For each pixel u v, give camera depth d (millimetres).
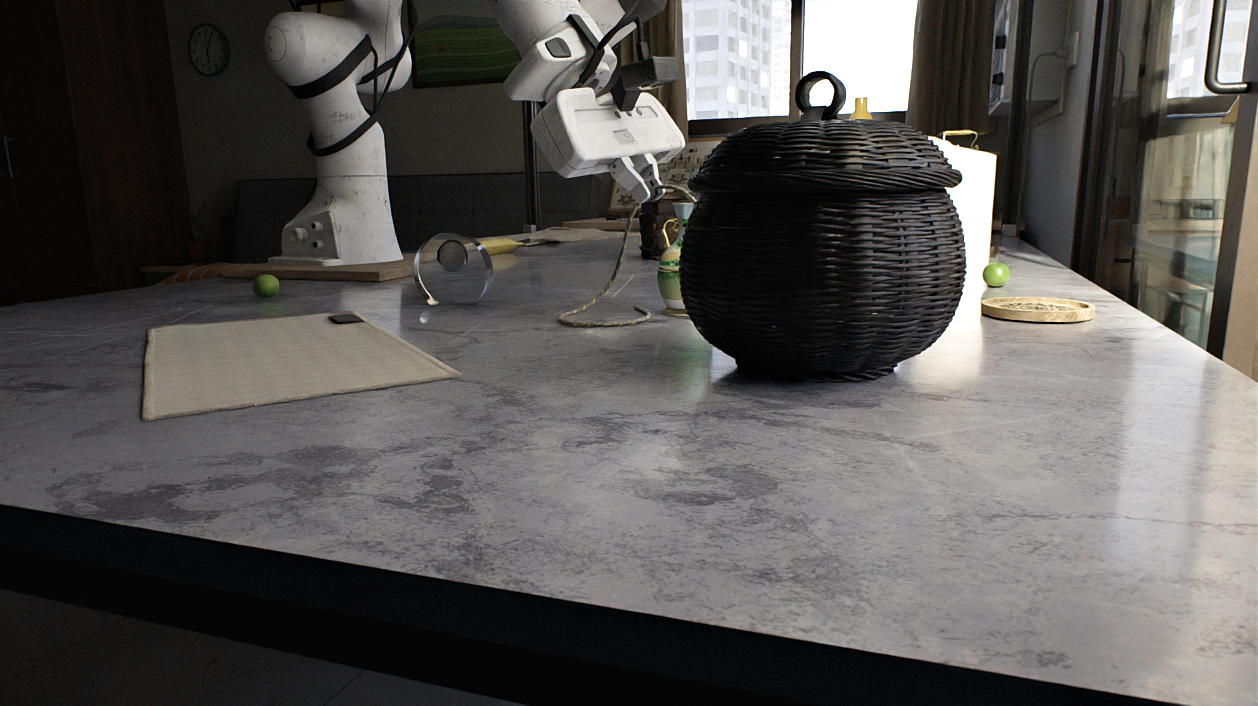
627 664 260
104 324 842
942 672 225
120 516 338
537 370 593
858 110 2644
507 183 3331
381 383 554
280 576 305
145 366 618
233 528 324
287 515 336
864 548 296
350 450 419
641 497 348
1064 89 1961
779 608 255
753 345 522
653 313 846
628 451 409
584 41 811
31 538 352
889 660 230
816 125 502
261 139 3973
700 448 411
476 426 456
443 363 611
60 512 344
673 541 305
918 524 316
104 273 3785
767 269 492
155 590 356
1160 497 338
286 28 1181
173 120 4085
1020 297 830
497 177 3358
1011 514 323
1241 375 539
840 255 479
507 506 341
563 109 762
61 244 3796
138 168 3919
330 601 299
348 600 296
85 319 878
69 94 3589
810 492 350
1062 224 1882
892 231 482
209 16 3935
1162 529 307
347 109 1260
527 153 2252
